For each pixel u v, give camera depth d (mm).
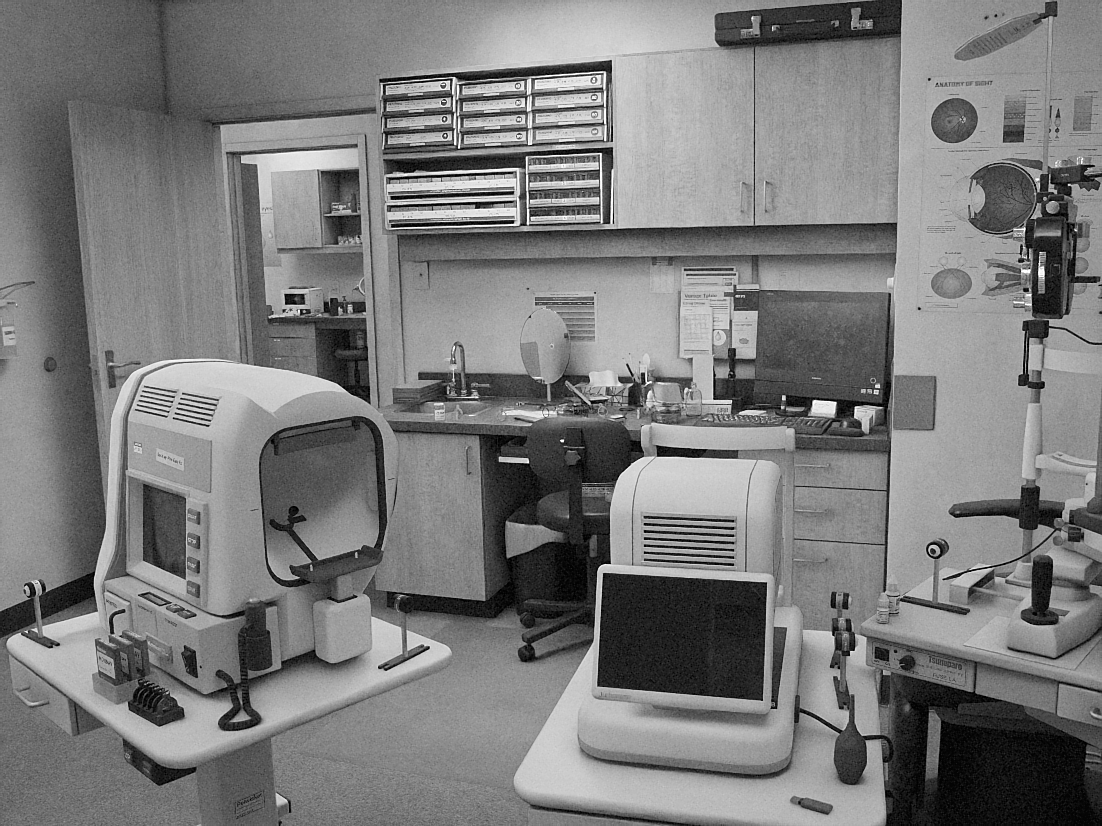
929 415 3102
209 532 1850
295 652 1929
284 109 4636
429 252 4366
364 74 4497
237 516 1818
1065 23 2817
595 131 3900
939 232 3013
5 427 4034
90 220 4012
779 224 3718
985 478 3085
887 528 3516
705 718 1573
